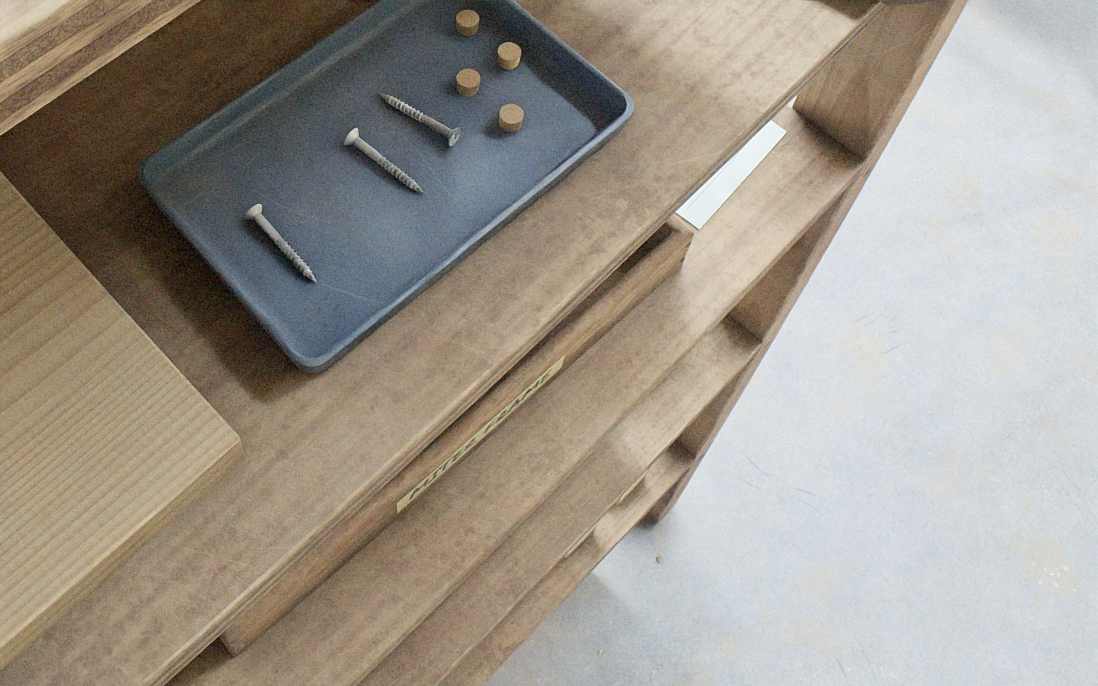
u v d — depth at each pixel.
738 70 0.522
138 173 0.475
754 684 1.379
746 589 1.447
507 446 0.720
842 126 0.839
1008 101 1.887
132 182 0.491
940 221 1.757
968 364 1.619
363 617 0.661
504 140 0.497
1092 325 1.649
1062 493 1.506
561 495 0.992
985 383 1.602
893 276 1.704
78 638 0.384
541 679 1.389
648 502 1.275
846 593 1.440
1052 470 1.525
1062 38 1.963
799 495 1.516
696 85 0.517
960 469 1.530
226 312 0.455
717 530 1.492
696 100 0.512
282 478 0.416
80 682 0.375
